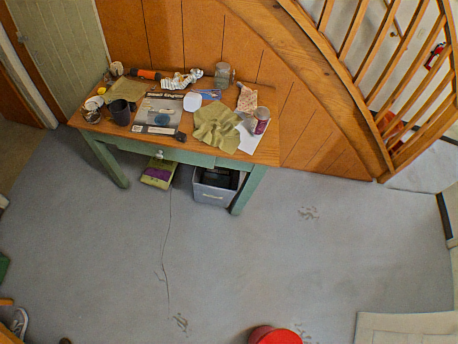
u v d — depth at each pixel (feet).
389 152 4.679
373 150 4.099
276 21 2.668
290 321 2.959
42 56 4.049
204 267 3.845
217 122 2.779
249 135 2.731
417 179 4.728
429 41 1.749
